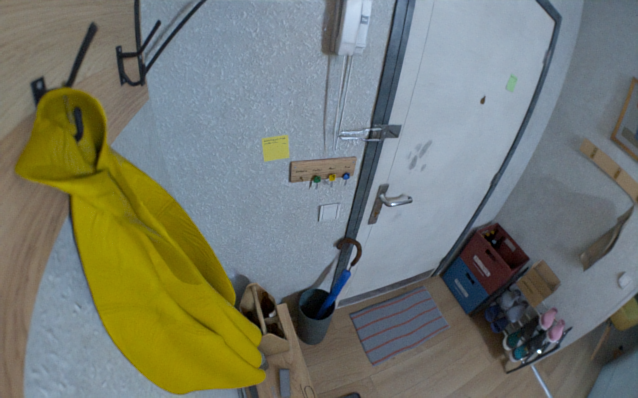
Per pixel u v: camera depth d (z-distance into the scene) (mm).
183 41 408
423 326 1569
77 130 136
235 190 728
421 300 1742
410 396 1173
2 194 64
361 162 829
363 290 1579
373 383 1246
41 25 67
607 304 726
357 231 1068
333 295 1166
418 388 1214
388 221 1123
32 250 94
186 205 695
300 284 1237
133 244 202
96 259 165
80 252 150
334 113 672
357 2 427
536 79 830
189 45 420
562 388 988
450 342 1471
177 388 318
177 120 524
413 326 1569
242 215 803
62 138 116
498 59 699
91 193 139
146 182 257
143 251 217
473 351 1403
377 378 1273
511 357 1173
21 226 84
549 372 1146
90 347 149
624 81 505
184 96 494
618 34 407
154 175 486
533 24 609
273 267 1058
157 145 517
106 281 182
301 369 933
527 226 1382
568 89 898
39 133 98
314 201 875
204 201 711
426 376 1278
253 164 692
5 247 63
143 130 422
